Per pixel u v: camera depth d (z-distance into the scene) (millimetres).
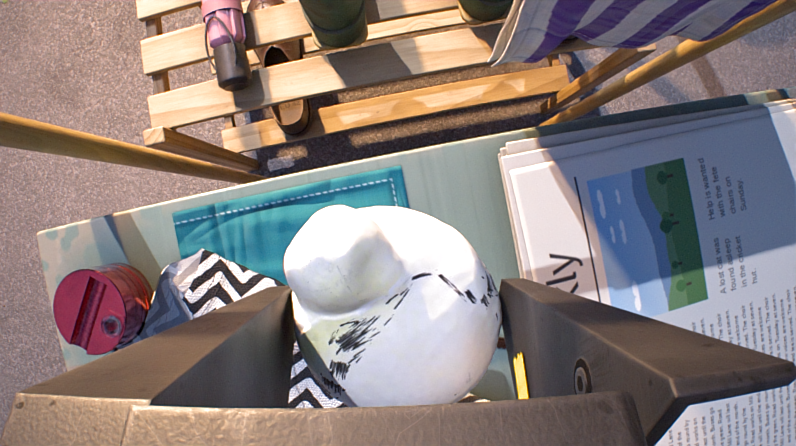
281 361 130
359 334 132
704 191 384
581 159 382
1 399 1167
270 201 404
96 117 1145
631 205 384
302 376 399
